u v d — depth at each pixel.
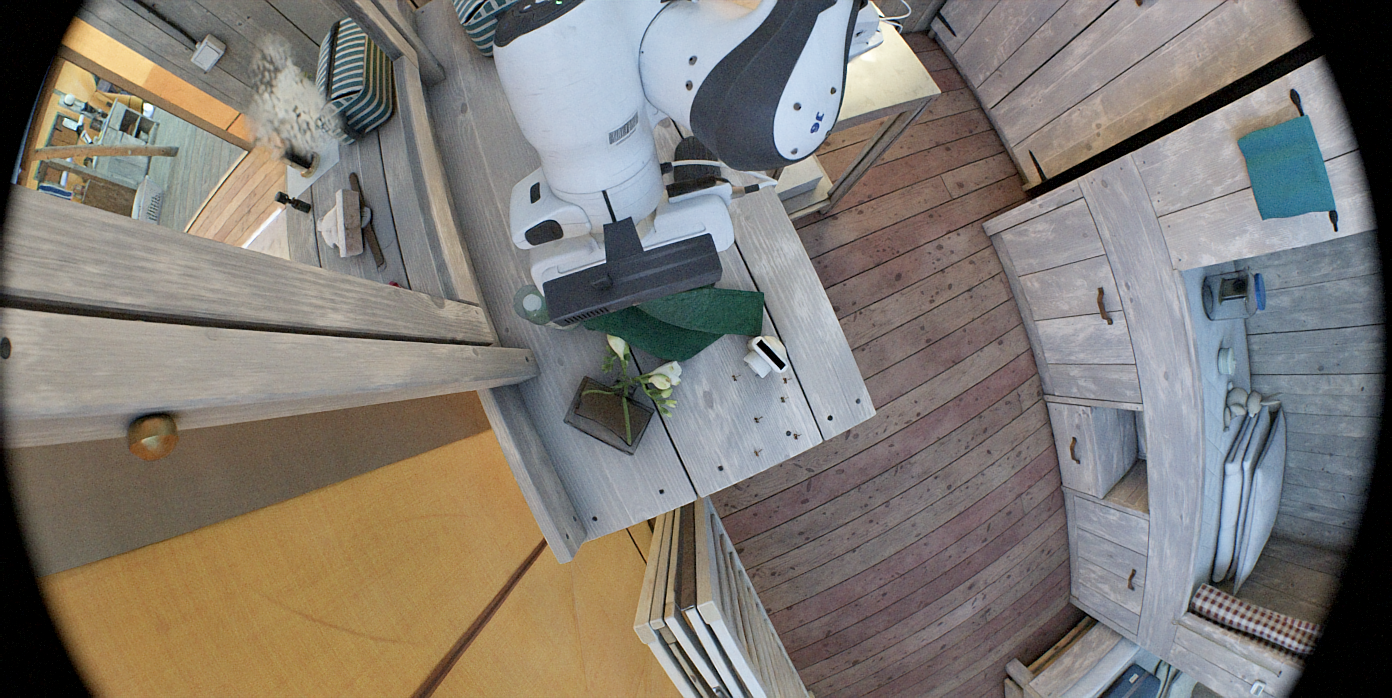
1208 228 0.468
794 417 0.569
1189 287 0.687
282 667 0.143
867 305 1.436
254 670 0.117
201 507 0.145
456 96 0.588
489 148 0.584
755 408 0.569
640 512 0.564
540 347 0.572
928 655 1.379
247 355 0.131
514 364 0.487
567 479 0.565
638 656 0.738
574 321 0.297
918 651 1.381
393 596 0.303
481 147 0.584
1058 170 1.178
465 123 0.586
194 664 0.070
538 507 0.474
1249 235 0.332
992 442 1.415
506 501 0.619
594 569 0.794
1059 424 1.347
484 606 0.427
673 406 0.531
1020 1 0.884
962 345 1.429
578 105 0.211
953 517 1.409
